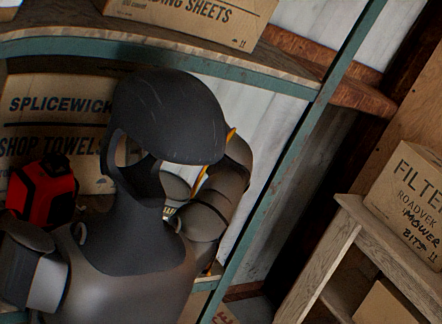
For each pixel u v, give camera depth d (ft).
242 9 2.210
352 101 6.161
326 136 7.526
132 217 1.735
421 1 6.674
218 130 1.616
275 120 6.475
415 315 5.713
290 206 8.132
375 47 6.819
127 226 1.738
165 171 3.194
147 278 1.831
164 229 1.898
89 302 1.654
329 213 8.535
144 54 1.845
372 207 5.824
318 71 5.752
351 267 7.720
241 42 2.356
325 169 8.116
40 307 1.578
